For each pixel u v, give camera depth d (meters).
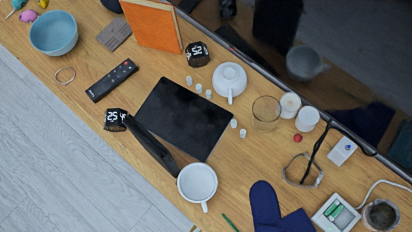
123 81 1.132
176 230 1.735
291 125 1.051
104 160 1.872
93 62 1.165
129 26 1.185
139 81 1.131
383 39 0.439
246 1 0.586
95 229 1.762
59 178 1.858
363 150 1.007
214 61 1.135
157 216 1.762
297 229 0.952
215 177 0.961
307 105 1.091
